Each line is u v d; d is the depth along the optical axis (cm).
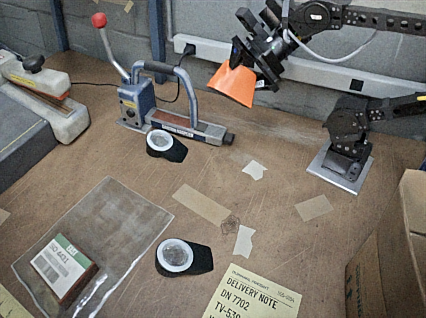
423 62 64.5
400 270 24.6
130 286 39.9
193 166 67.2
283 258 45.6
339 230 50.1
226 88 59.4
